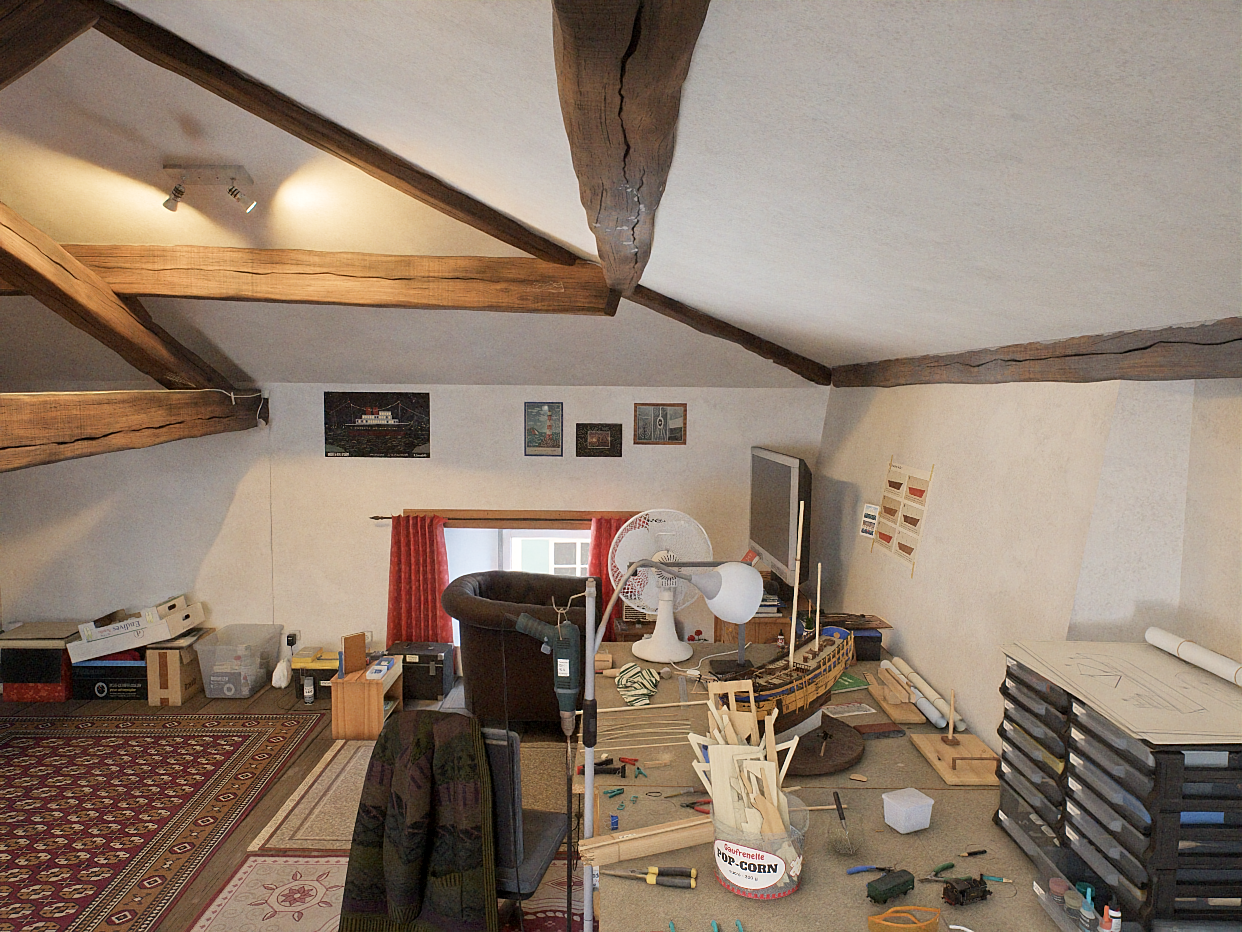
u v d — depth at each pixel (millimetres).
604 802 2155
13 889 3049
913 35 1015
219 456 5280
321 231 3589
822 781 2283
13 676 4841
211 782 3894
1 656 4844
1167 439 2191
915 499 3487
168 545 5330
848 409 4736
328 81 2295
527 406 5236
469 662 4471
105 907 2951
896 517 3679
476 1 1321
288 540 5326
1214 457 2101
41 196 3366
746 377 5078
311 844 3372
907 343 3365
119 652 4958
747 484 5291
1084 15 875
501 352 4765
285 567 5342
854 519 4291
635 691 2904
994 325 2534
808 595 4959
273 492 5299
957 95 1135
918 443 3558
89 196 3363
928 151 1356
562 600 4998
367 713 4398
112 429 3640
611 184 1822
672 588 3309
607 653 3288
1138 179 1229
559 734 4501
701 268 3053
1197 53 883
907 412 3756
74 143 3049
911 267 2134
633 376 5081
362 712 4398
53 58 2653
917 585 3320
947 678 2917
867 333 3414
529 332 4513
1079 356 2331
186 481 5294
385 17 1574
